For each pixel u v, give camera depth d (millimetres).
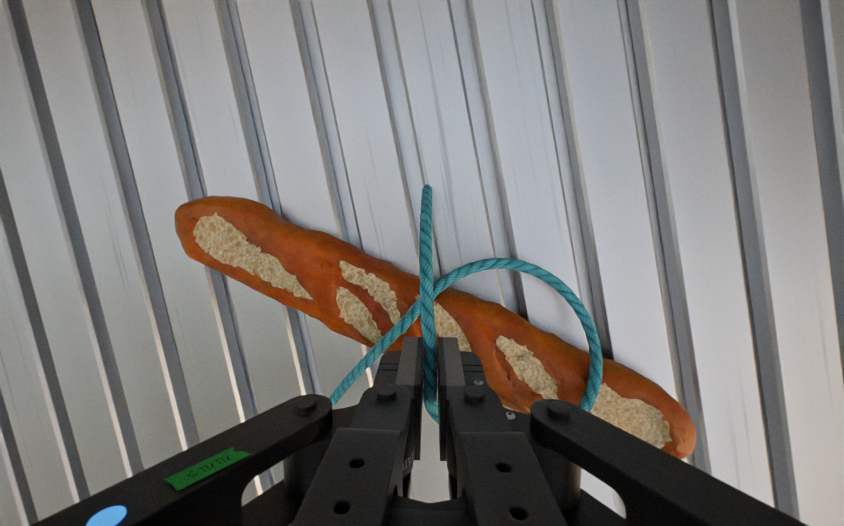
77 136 195
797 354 175
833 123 167
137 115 191
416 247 186
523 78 174
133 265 199
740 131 172
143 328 202
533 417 85
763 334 181
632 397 162
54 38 191
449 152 180
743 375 178
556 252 180
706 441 183
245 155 189
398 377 105
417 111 180
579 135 175
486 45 174
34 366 210
